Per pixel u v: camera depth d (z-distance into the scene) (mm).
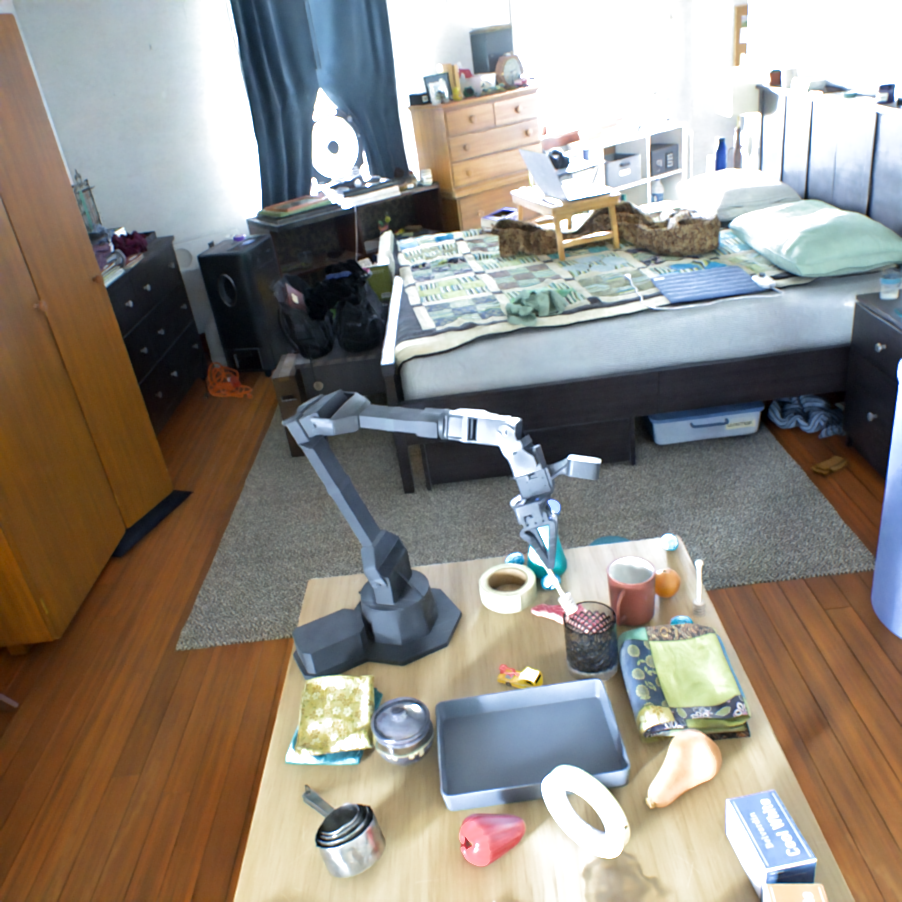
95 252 3793
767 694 2193
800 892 895
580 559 1593
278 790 1195
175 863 1979
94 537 3070
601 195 3924
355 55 5172
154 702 2494
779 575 2614
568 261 3938
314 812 1152
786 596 2529
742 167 7078
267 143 5030
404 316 3538
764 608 2494
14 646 2780
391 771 1197
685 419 3311
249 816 2072
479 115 5277
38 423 2784
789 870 927
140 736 2375
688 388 3193
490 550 2956
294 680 1399
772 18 4489
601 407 3227
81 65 4420
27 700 2583
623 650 1295
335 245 5448
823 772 1957
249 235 4848
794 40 4247
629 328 3136
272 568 3047
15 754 2380
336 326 3633
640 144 6461
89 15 4368
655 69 6712
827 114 3787
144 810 2134
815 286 3207
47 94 4374
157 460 3493
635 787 1116
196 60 4735
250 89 4854
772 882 933
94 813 2148
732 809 997
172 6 4578
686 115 7073
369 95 5317
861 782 1923
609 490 3209
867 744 2010
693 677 1234
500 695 1259
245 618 2798
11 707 2538
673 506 3047
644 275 3564
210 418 4427
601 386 3185
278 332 4845
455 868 1046
